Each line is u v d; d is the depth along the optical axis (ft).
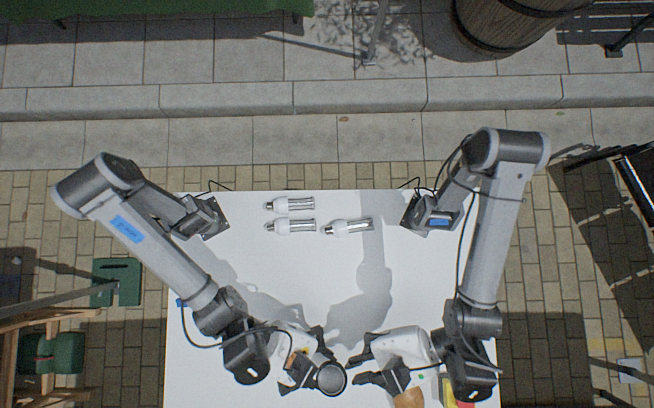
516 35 4.893
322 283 2.668
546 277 5.578
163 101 5.649
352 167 5.865
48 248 5.714
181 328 2.630
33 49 5.799
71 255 5.696
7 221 5.785
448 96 5.616
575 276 5.576
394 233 2.718
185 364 2.593
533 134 1.407
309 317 2.633
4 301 5.599
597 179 5.798
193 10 5.102
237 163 5.891
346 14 5.852
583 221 5.700
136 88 5.683
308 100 5.627
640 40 5.724
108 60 5.760
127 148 5.966
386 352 1.909
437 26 5.791
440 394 2.503
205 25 5.833
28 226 5.772
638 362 5.363
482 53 5.609
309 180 5.838
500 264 1.516
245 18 5.851
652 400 5.305
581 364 5.387
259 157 5.904
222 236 2.726
